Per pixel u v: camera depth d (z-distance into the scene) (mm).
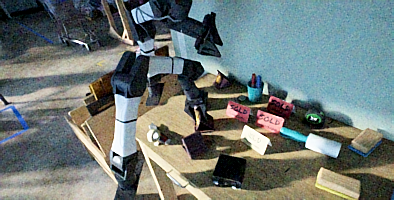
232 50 1154
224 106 1106
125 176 740
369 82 797
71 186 1935
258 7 935
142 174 1942
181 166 857
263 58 1047
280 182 761
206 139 950
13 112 2924
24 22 6371
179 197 1520
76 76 3513
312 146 823
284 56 967
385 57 730
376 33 714
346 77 839
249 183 771
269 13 915
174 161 879
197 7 1170
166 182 1368
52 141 2407
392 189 709
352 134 886
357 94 844
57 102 2992
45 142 2408
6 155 2327
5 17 6941
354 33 752
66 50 4416
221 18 1098
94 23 5639
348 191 680
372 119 855
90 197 1831
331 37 804
